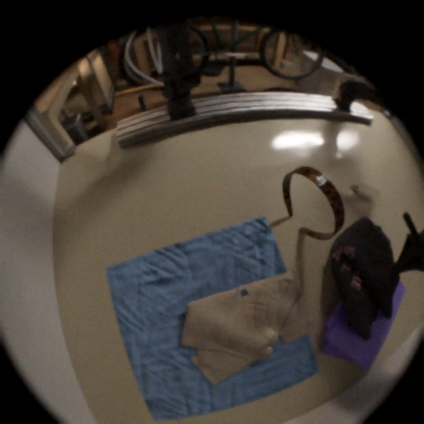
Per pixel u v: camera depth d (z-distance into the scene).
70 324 0.368
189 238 0.413
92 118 1.537
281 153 0.466
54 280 0.392
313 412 0.299
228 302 0.365
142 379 0.342
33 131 0.317
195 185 0.443
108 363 0.349
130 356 0.354
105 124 1.431
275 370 0.344
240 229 0.415
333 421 0.231
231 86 1.557
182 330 0.368
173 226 0.420
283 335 0.358
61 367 0.300
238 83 1.594
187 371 0.348
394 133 0.535
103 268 0.400
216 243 0.409
